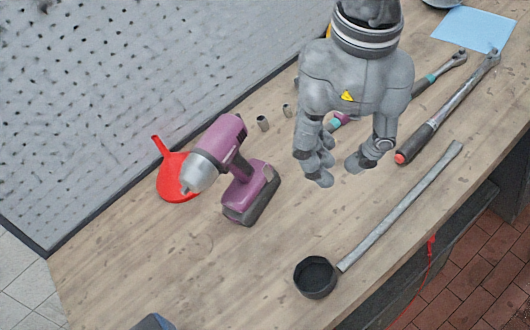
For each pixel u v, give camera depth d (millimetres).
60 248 1152
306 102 542
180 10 1028
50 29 852
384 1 410
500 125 983
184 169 844
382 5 417
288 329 842
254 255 970
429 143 1015
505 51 1122
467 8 1279
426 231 884
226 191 1006
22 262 1124
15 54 827
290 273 919
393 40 478
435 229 905
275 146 1149
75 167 1071
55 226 1116
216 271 972
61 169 1046
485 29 1198
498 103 1023
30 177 998
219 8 1090
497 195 1684
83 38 935
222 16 1108
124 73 1026
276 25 1228
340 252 915
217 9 1088
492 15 1228
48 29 849
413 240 881
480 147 965
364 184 1001
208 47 1135
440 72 1122
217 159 856
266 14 1187
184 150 1240
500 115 1000
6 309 1159
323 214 984
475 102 1047
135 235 1102
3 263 1082
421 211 916
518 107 997
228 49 1205
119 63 1004
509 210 1669
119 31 984
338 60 510
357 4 441
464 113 1037
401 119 1084
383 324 1563
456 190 919
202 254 1010
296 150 620
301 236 966
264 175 1004
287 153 1123
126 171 1208
